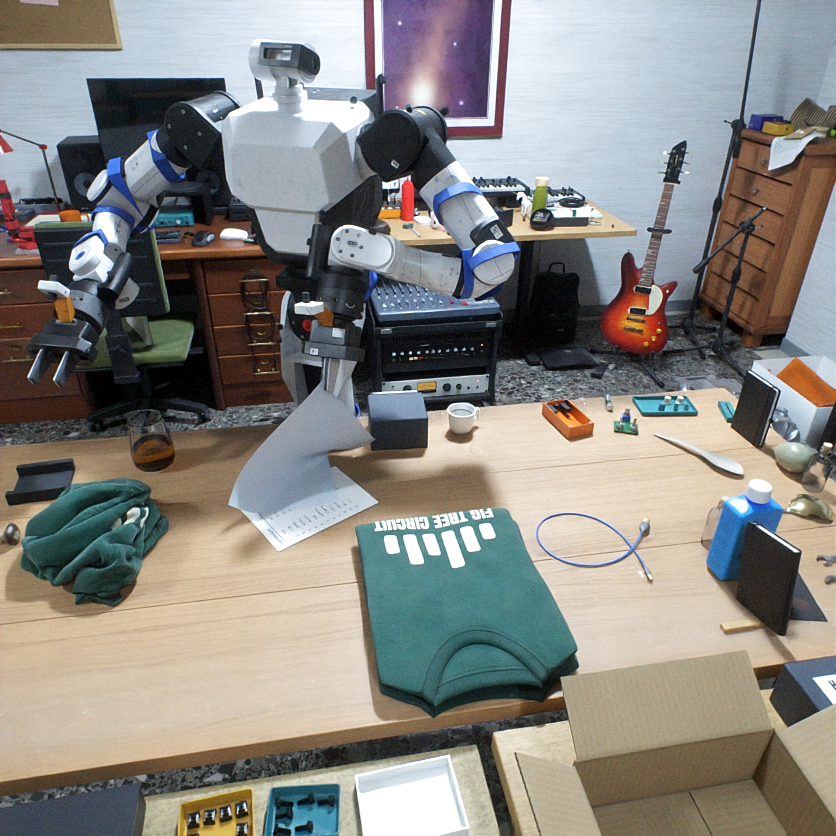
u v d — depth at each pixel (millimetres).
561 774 696
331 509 1212
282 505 1219
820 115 3440
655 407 1536
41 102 2982
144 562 1094
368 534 1100
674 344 3680
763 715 761
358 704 872
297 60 1121
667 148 3573
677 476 1311
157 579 1062
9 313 2662
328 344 1183
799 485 1289
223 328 2846
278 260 1373
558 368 3418
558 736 857
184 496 1244
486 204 1206
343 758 1619
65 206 3106
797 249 3372
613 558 1111
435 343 2833
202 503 1227
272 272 2758
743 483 1293
